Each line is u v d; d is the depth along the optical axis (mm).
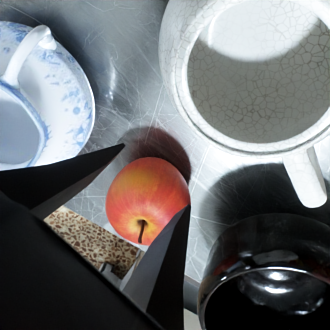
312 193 285
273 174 368
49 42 306
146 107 358
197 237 414
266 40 310
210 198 391
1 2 337
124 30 331
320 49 306
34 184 142
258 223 345
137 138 374
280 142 267
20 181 139
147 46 333
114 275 1556
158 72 342
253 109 331
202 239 415
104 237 1605
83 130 335
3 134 383
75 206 421
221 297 388
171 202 332
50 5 331
